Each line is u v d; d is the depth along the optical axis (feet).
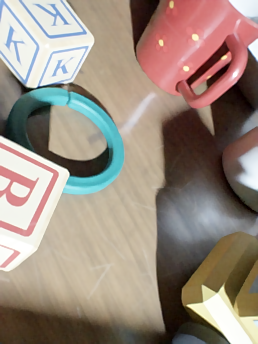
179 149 0.793
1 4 0.510
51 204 0.364
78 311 0.452
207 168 0.827
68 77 0.637
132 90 0.793
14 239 0.322
